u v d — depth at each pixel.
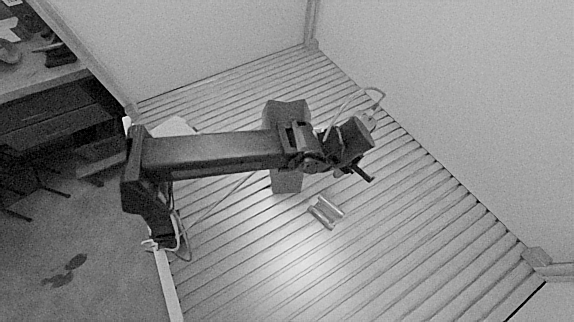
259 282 0.569
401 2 0.615
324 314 0.541
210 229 0.651
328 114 0.851
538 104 0.454
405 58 0.681
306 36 1.049
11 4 0.886
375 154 0.757
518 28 0.431
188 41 0.813
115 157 1.460
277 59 1.026
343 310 0.535
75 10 0.597
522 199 0.558
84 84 0.964
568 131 0.431
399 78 0.732
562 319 0.432
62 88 0.911
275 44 1.015
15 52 0.882
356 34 0.813
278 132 0.323
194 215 0.661
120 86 0.791
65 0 0.572
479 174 0.631
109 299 1.220
